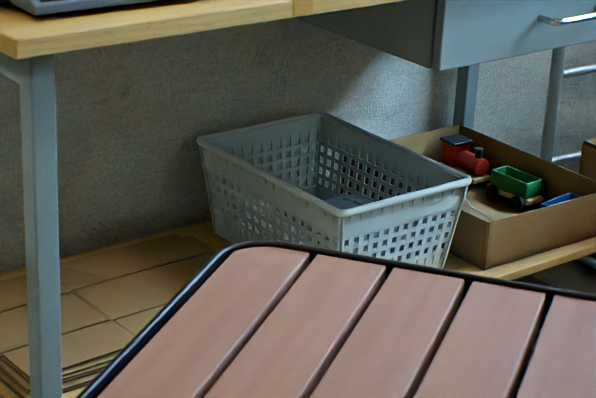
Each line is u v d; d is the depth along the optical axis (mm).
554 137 2676
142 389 826
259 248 1023
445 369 866
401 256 2128
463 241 2249
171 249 2184
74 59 2125
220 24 1643
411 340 900
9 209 2142
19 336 1899
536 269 2263
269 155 2434
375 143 2289
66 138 2163
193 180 2347
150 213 2314
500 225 2212
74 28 1532
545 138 2675
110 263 2125
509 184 2471
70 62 2122
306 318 922
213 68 2295
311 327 910
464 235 2244
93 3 1578
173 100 2266
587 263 2681
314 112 2466
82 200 2221
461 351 889
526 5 1980
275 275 981
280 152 2355
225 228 2281
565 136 2927
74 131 2168
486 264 2223
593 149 2634
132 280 2073
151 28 1584
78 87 2146
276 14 1690
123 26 1560
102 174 2228
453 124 2658
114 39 1559
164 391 825
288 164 2468
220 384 836
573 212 2314
